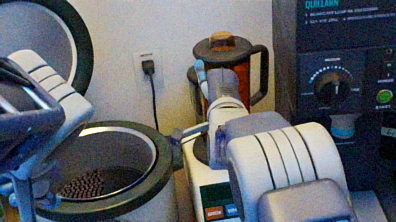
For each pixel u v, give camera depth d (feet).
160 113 5.027
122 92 4.847
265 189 1.614
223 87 3.136
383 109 3.372
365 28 3.095
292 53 3.305
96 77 4.729
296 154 1.648
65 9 4.004
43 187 1.857
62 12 3.992
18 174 1.551
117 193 3.457
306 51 3.173
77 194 3.946
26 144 1.247
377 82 3.274
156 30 4.619
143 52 4.678
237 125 2.023
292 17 3.196
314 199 1.572
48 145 1.330
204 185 3.753
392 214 4.036
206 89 3.187
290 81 3.484
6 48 3.827
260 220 1.588
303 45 3.141
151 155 3.870
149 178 3.526
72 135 1.393
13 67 1.237
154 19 4.567
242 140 1.726
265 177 1.620
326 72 3.220
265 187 1.614
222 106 2.979
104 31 4.538
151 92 4.902
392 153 4.516
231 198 3.778
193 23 4.650
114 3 4.437
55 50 4.052
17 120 0.981
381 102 3.338
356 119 3.761
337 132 3.534
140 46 4.663
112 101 4.873
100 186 3.990
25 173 1.537
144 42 4.652
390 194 4.218
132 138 4.023
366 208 3.913
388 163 4.535
